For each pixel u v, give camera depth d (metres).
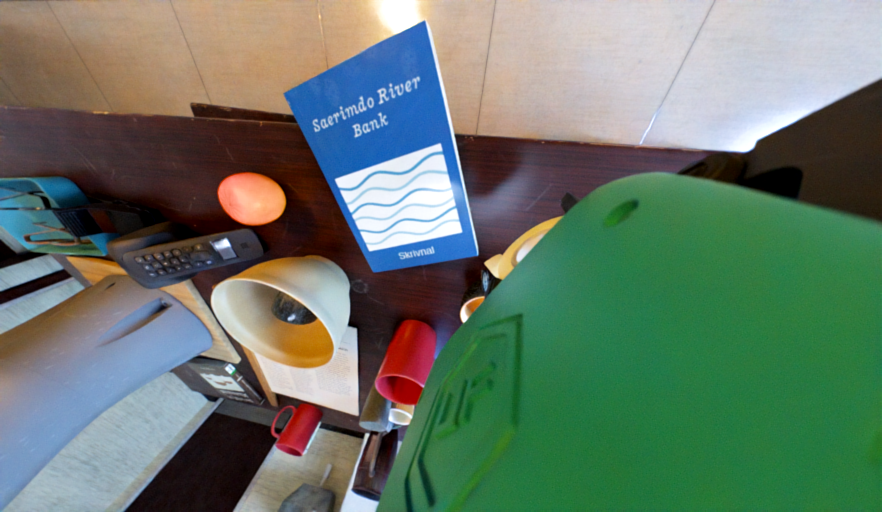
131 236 0.287
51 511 1.724
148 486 2.155
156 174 0.303
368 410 0.392
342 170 0.231
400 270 0.318
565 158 0.210
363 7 0.714
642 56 0.664
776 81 0.644
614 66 0.685
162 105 0.999
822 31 0.584
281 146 0.252
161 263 0.292
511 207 0.243
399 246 0.268
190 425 2.585
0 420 0.289
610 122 0.757
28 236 0.381
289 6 0.744
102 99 1.033
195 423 2.604
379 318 0.382
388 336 0.405
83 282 0.495
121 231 0.331
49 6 0.868
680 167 0.198
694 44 0.634
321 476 2.274
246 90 0.905
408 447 0.057
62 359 0.335
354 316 0.391
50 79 1.026
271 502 2.105
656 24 0.627
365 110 0.198
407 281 0.326
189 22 0.816
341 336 0.281
